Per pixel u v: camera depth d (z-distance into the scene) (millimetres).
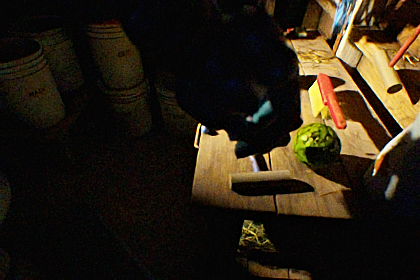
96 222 946
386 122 797
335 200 478
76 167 1443
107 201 1344
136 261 848
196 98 288
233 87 247
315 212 457
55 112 1302
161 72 1396
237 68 243
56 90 1291
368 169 504
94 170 1498
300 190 492
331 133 462
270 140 359
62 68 1459
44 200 1333
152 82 2275
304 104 716
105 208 1313
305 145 472
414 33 495
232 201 468
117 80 1411
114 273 817
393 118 765
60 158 1364
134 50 1356
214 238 610
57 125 1323
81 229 923
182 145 1684
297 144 487
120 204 1334
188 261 1132
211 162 538
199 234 1229
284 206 464
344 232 838
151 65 2521
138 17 198
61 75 1479
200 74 250
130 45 1317
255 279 907
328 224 469
